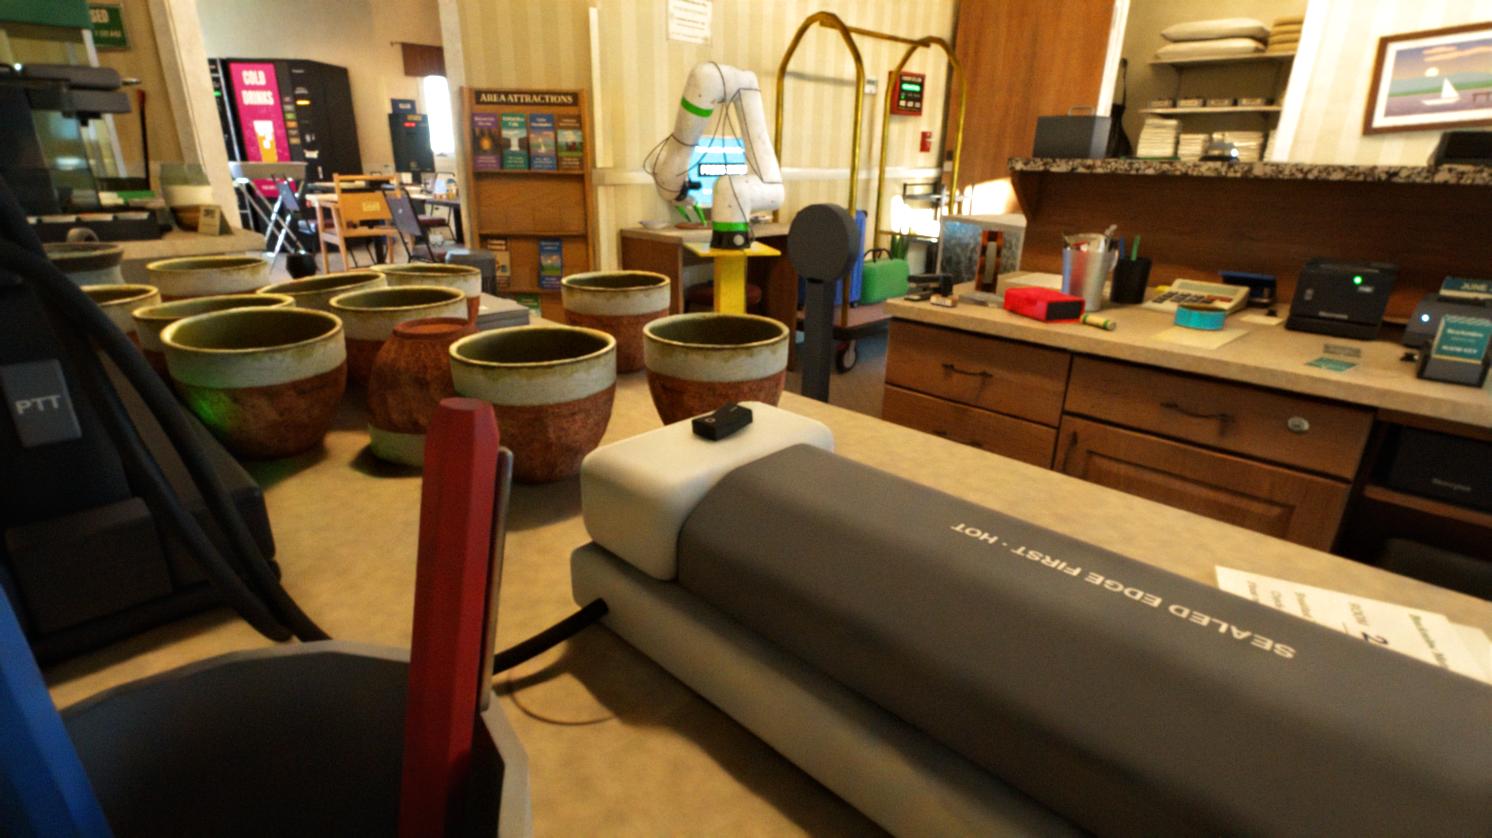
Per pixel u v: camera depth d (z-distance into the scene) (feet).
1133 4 17.889
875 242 14.798
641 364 1.996
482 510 0.297
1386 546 4.994
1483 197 4.768
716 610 0.811
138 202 5.552
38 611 0.819
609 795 0.695
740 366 1.338
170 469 0.995
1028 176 6.485
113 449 0.905
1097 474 4.732
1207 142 16.778
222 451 1.059
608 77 9.865
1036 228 6.805
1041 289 5.135
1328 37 11.848
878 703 0.656
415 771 0.316
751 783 0.711
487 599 0.319
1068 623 0.589
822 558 0.717
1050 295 4.919
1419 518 5.371
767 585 0.727
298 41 25.552
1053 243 6.730
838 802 0.692
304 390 1.346
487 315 2.424
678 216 11.449
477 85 9.887
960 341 5.187
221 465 1.010
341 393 1.453
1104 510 1.272
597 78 9.839
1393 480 3.779
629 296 1.852
